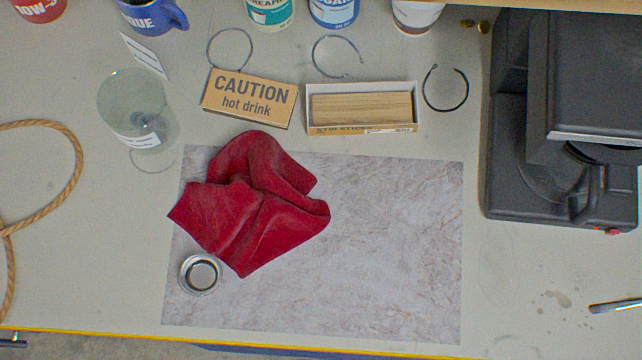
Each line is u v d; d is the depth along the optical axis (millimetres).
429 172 1046
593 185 869
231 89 1064
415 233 1020
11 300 989
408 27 1073
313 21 1116
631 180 790
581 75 715
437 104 1077
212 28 1113
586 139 714
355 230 1021
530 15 851
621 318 988
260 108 1055
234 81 1067
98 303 994
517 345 978
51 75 1090
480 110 1074
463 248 1016
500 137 1015
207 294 975
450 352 975
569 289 999
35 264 1009
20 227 1009
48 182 1043
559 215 983
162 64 1096
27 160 1052
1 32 1111
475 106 1076
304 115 1072
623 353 975
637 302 985
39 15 1086
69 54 1100
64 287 1000
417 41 1106
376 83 1036
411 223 1024
